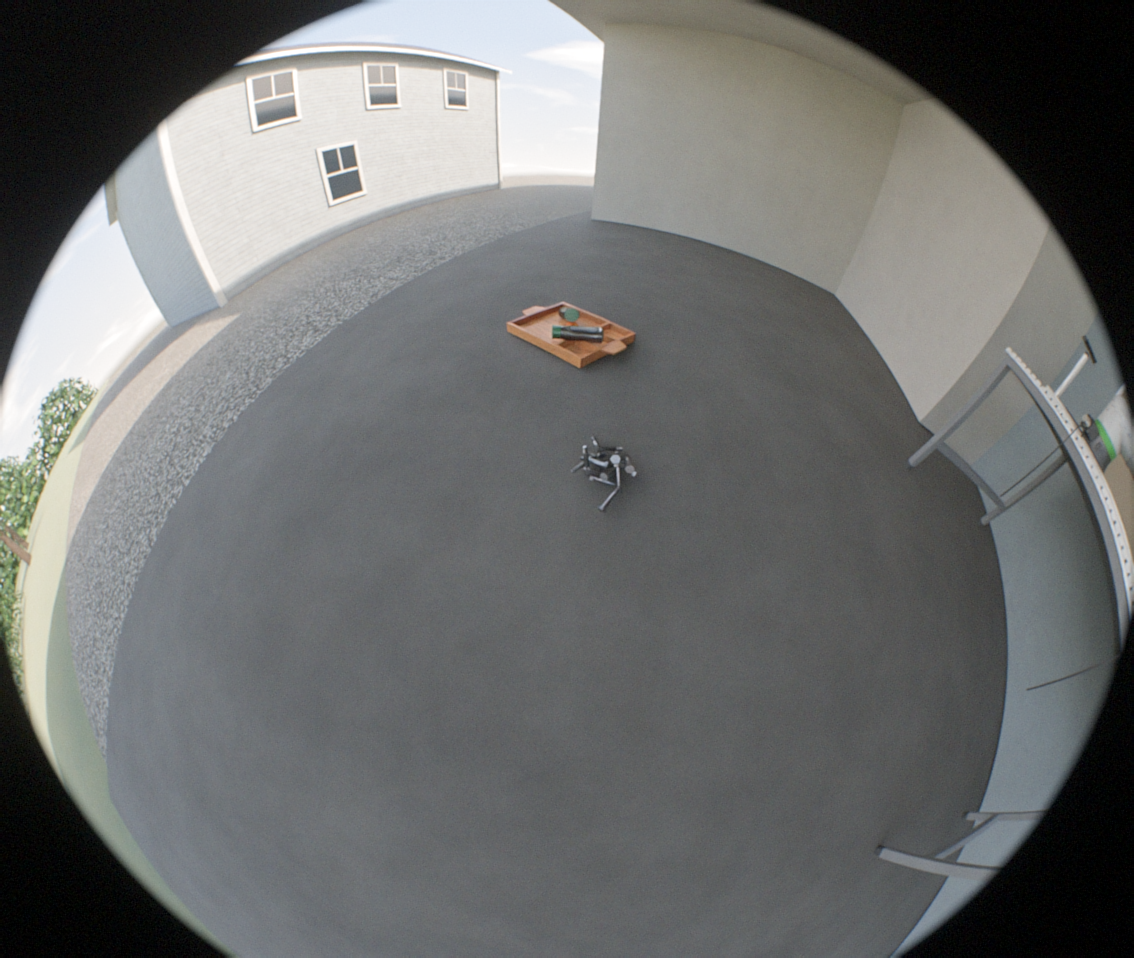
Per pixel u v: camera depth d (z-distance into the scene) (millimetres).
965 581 666
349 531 737
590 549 737
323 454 863
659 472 849
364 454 861
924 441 1074
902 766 382
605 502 761
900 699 501
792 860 312
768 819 401
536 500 796
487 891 323
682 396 1012
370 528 744
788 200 1618
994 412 678
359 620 630
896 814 287
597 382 1025
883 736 455
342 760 460
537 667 607
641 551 737
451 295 1414
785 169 1303
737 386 1069
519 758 510
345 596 654
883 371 1408
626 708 567
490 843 401
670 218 2419
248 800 321
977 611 590
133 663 386
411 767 479
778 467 881
